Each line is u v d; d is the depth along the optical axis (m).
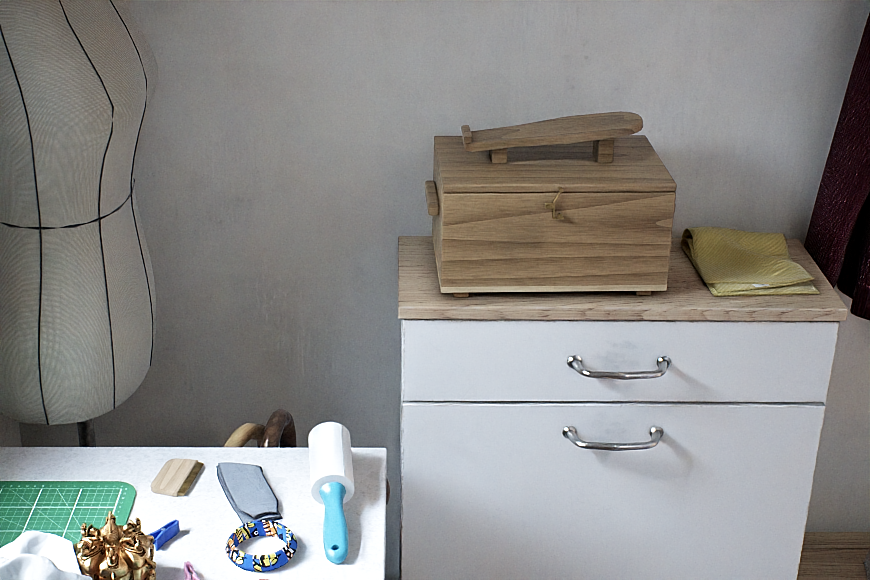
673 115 2.002
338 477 1.618
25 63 1.562
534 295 1.862
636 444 1.884
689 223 2.078
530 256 1.821
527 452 1.934
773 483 1.968
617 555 2.017
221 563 1.535
